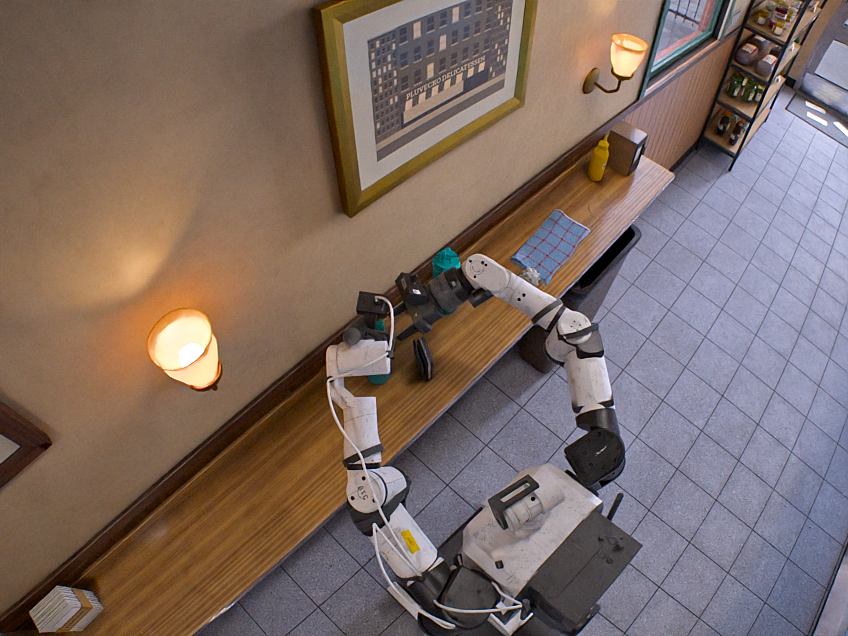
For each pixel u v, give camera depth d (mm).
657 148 2830
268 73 754
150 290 834
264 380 1277
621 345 2733
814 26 4009
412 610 1837
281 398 1390
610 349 2719
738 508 2203
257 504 1250
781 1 2842
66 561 1011
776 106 4295
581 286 2528
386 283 1452
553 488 869
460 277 1223
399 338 1275
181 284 885
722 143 3563
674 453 2384
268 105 797
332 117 901
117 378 878
